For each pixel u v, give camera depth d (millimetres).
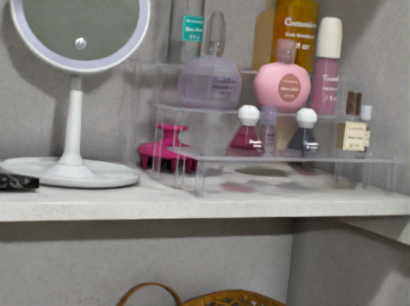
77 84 1070
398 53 1218
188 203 994
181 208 991
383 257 1237
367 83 1274
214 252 1360
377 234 1249
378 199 1139
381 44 1249
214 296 1338
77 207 930
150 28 1249
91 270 1264
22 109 1178
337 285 1325
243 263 1389
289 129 1391
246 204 1032
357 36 1295
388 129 1233
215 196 1045
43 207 911
